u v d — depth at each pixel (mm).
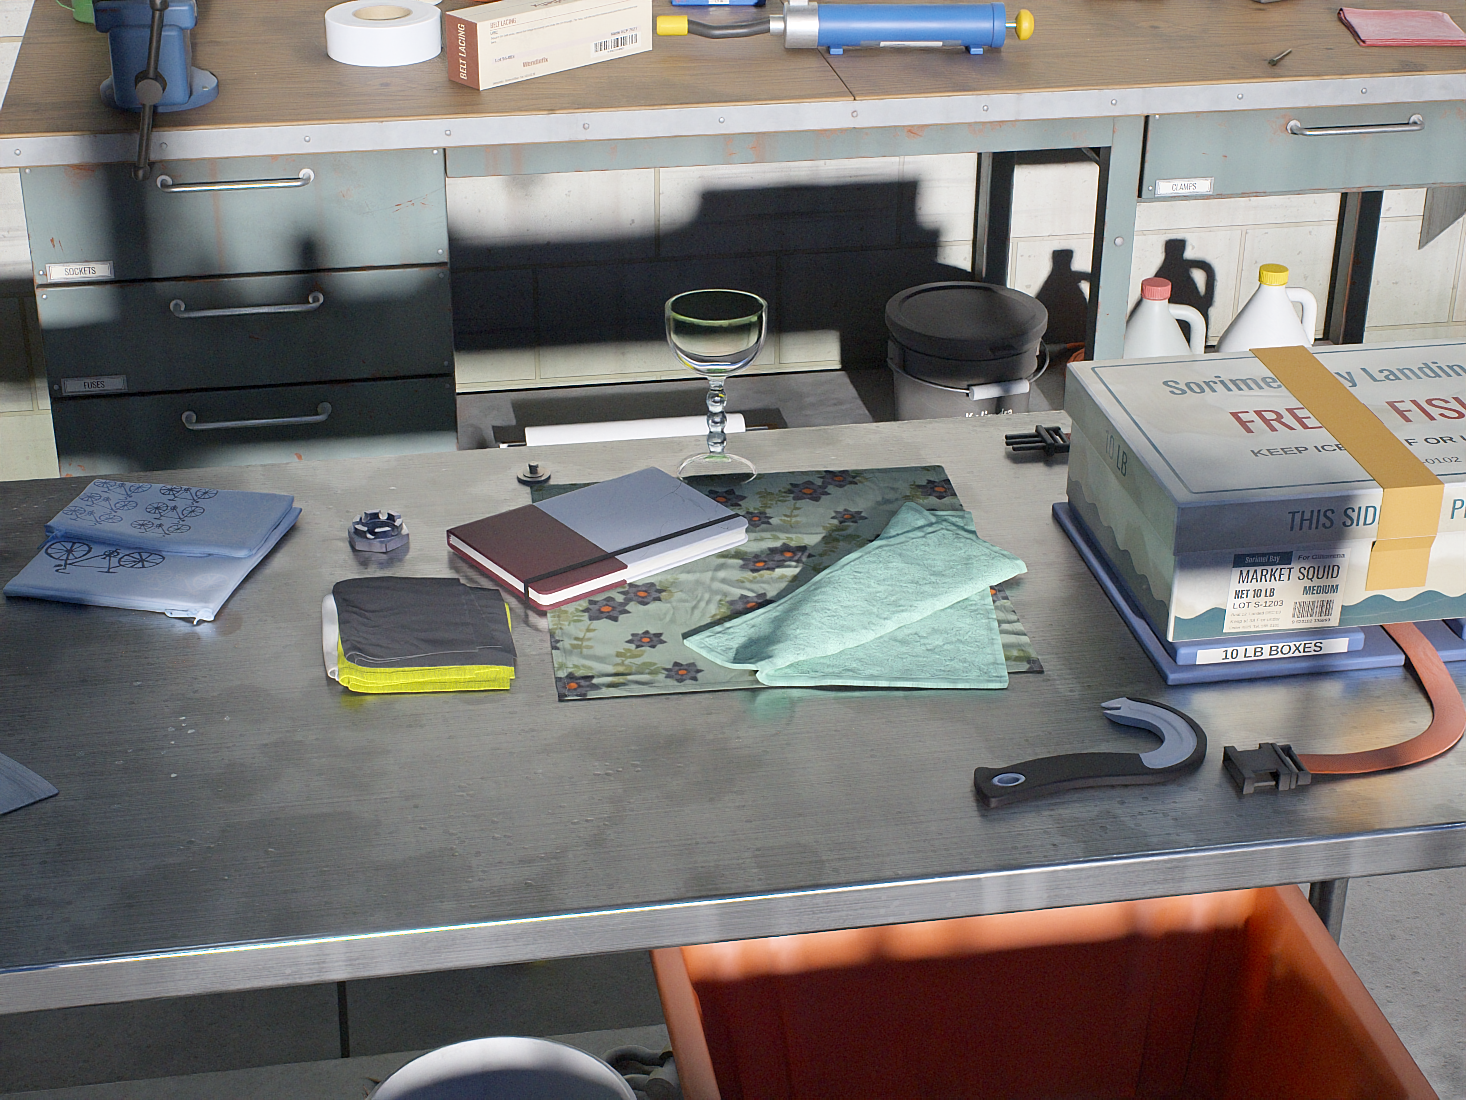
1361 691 1799
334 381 3259
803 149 3220
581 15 3235
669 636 1861
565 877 1577
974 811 1650
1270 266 3698
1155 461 1812
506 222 3880
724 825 1632
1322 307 4216
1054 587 1941
